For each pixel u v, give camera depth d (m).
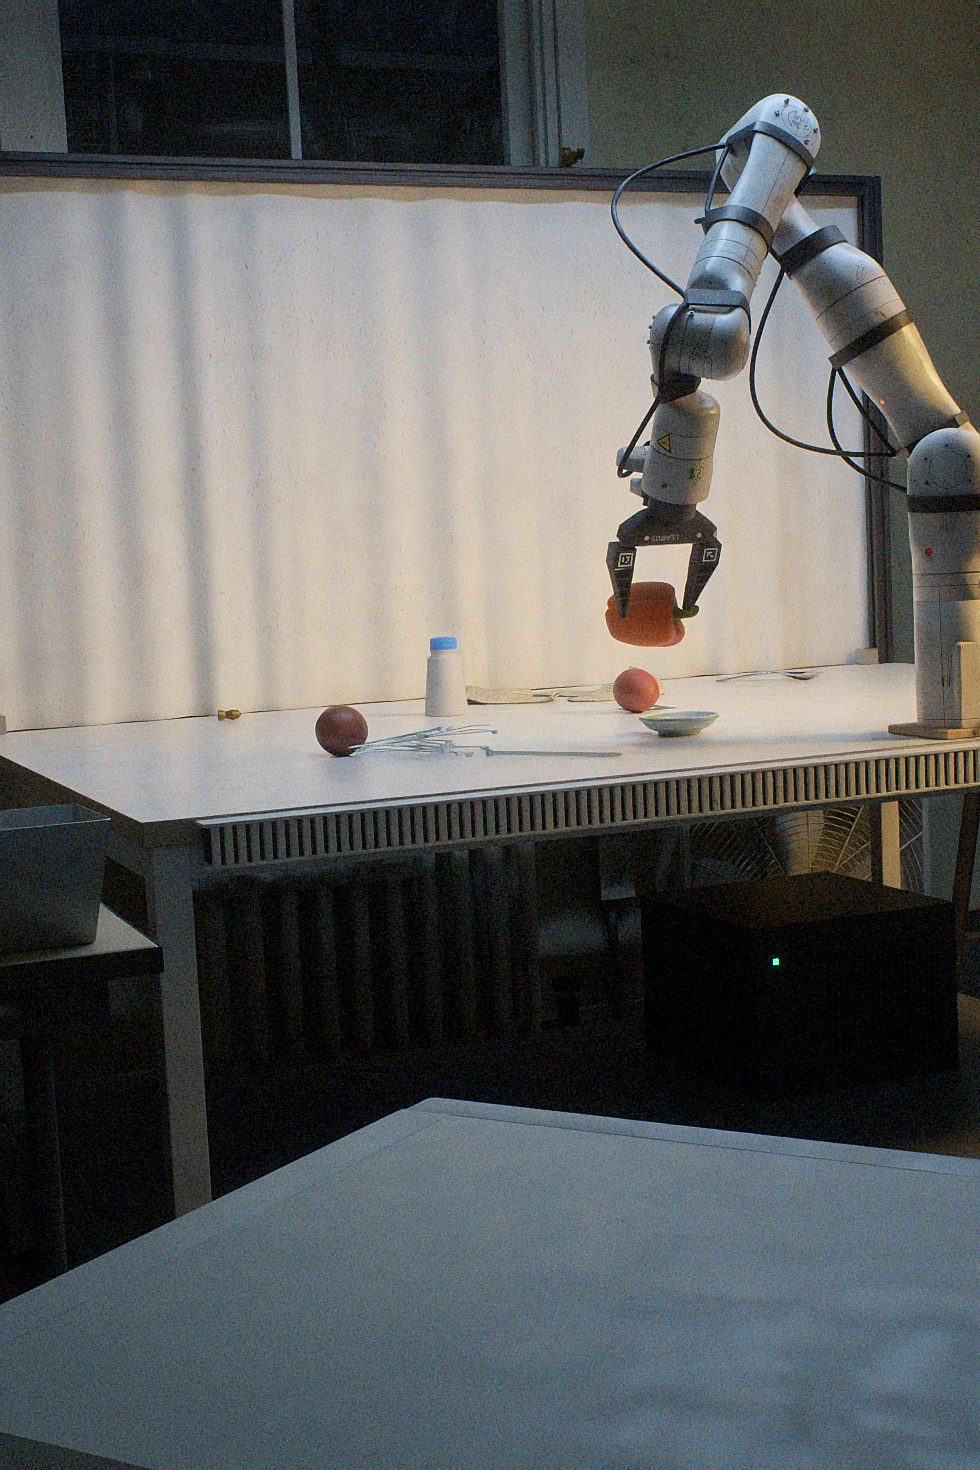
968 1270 0.662
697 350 2.079
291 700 3.053
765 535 3.355
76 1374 0.614
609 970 3.745
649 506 2.204
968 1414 0.555
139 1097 2.915
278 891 3.318
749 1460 0.534
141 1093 2.936
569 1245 0.705
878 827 3.427
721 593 3.329
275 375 3.005
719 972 2.807
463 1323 0.639
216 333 2.973
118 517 2.941
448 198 3.094
